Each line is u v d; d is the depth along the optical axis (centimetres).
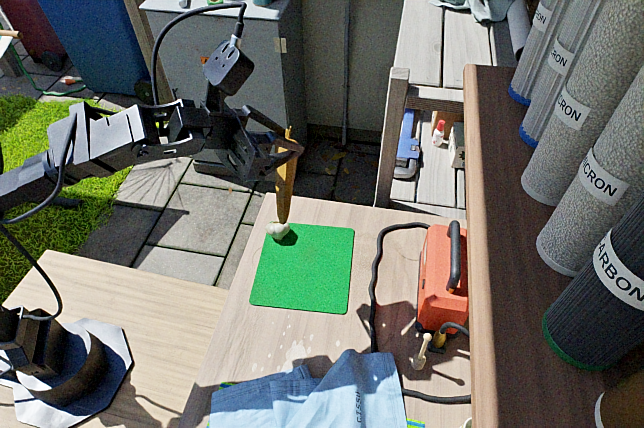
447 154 118.2
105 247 198.9
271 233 86.9
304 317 78.5
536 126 52.3
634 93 30.0
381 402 68.4
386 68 202.8
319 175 227.4
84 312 91.3
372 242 89.3
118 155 46.7
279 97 184.4
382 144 91.4
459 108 81.2
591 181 34.8
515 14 92.8
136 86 259.6
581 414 33.6
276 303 80.1
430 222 92.5
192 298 93.1
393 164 94.9
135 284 95.6
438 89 82.3
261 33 163.9
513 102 60.0
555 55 46.6
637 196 33.0
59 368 74.4
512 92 60.3
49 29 282.4
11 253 197.6
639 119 29.8
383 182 99.6
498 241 44.5
